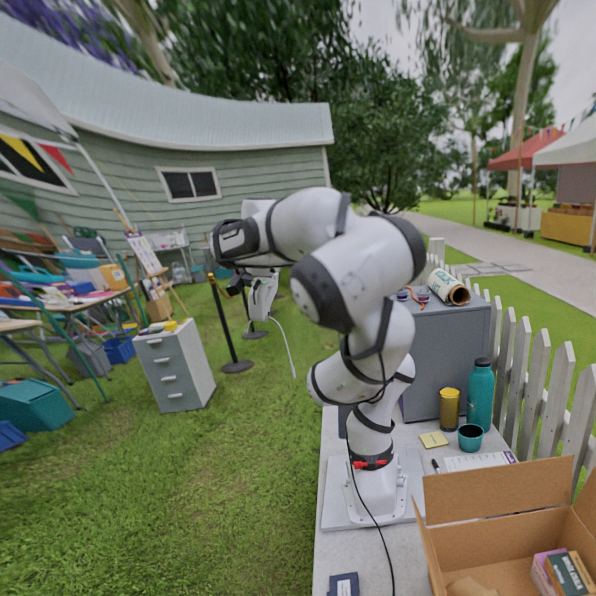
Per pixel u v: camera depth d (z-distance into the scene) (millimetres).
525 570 778
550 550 806
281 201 606
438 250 2403
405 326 571
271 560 1684
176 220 7486
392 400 852
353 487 913
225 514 1947
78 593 1600
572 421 926
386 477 909
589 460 903
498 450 1140
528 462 698
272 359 3757
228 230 681
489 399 1151
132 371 3739
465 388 1251
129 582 1576
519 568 784
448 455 1132
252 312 913
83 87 7298
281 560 1682
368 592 763
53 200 7218
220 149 6887
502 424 1432
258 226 616
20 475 2352
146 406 3009
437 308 1111
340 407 1419
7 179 7125
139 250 4289
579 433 902
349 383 738
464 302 1114
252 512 1934
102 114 7009
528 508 728
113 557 1712
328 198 518
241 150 7044
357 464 889
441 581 615
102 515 1950
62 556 1759
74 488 2170
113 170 7023
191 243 7759
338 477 1051
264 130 7363
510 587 747
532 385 1118
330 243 508
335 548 864
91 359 3549
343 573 806
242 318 5088
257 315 919
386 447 918
